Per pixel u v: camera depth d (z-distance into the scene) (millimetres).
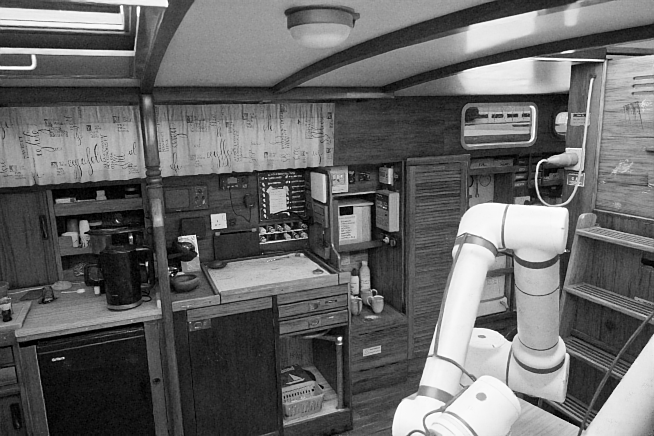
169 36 1045
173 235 2749
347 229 3280
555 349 1478
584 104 2139
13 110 2128
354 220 3288
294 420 2630
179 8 770
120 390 2212
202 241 2817
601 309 2162
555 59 1925
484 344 1634
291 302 2619
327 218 2710
